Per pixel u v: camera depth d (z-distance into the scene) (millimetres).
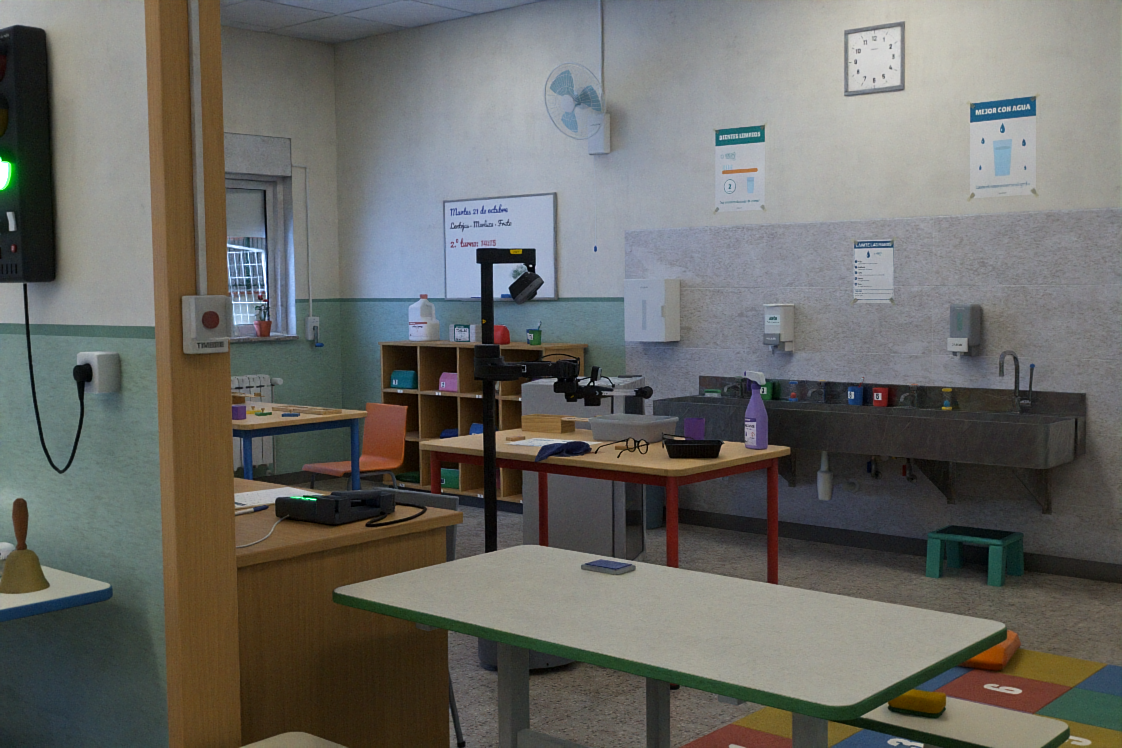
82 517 2703
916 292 6024
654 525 6840
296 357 8515
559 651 2261
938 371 5976
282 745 2544
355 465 6010
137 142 2480
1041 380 5665
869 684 2012
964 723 2625
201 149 2454
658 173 6955
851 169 6205
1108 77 5404
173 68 2419
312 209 8568
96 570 2678
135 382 2536
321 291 8649
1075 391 5571
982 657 4251
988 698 3970
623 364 7191
